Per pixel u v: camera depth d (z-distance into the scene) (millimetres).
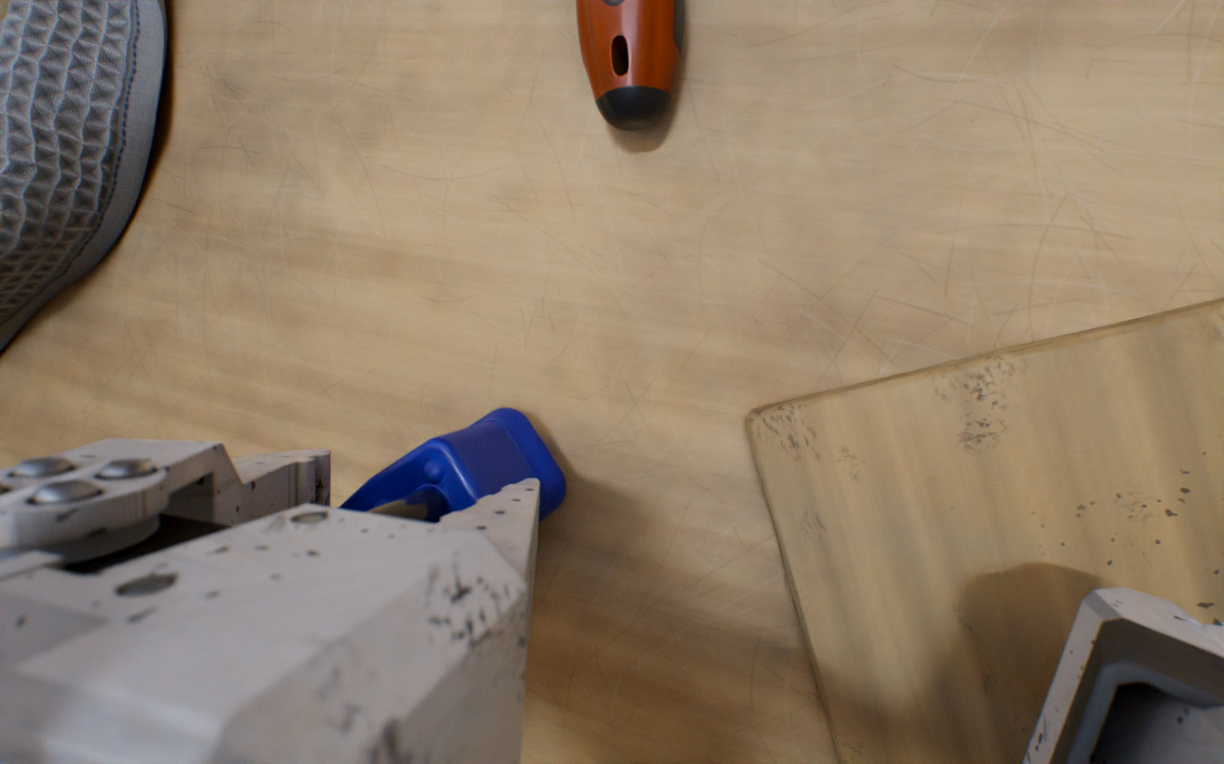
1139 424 127
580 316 177
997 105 141
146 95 212
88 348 244
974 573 139
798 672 165
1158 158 132
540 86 176
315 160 202
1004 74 140
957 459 138
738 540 167
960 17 142
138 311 233
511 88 179
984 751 141
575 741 188
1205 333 123
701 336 166
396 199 194
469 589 64
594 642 183
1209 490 124
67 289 245
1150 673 76
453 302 190
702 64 161
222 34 211
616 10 141
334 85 198
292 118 204
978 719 141
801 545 150
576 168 174
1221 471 123
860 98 150
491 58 180
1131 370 127
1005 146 141
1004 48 140
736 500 167
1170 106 131
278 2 202
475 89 182
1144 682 83
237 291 217
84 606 51
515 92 178
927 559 142
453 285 189
